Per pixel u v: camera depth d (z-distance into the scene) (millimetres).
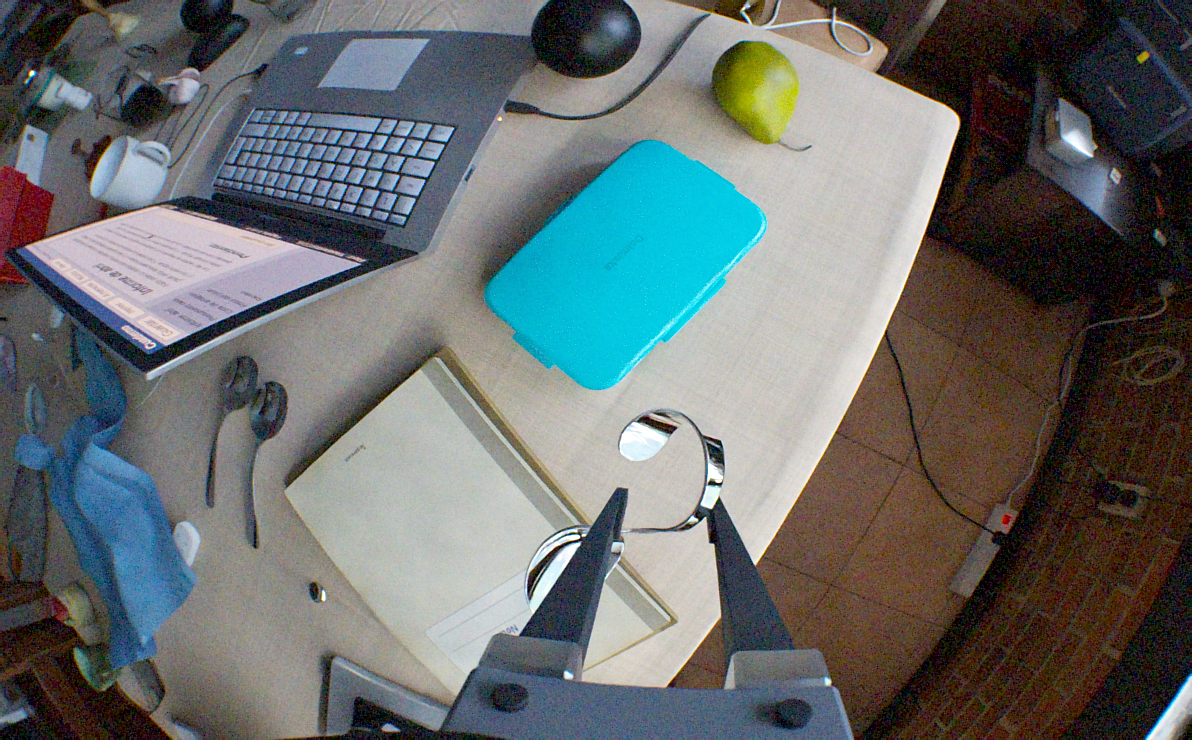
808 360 325
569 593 111
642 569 332
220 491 377
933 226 997
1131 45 353
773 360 329
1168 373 592
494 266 355
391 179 355
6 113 590
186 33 445
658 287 306
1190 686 239
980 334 1012
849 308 323
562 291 313
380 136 360
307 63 380
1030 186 648
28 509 388
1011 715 603
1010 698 638
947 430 1012
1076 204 593
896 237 319
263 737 365
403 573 332
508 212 356
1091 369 902
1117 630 493
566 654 85
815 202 331
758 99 292
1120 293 863
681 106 346
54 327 430
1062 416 882
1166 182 542
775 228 333
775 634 92
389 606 332
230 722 371
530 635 93
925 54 958
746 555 129
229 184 381
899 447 1025
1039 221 715
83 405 416
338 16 397
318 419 366
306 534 363
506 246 355
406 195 354
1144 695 300
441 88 356
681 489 332
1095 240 637
